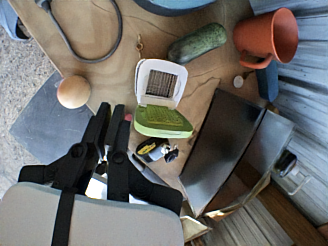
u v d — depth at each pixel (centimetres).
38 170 6.2
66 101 18.5
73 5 17.6
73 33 20.1
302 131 39.2
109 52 23.1
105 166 128.1
